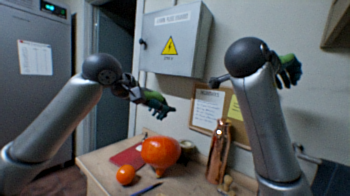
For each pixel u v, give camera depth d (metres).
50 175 1.558
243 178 0.551
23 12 1.137
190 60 0.537
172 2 0.695
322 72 0.415
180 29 0.555
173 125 0.771
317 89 0.423
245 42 0.209
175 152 0.521
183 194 0.478
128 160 0.605
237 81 0.235
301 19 0.435
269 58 0.214
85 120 1.524
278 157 0.217
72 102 0.244
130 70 1.851
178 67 0.573
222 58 0.588
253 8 0.510
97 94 0.259
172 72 0.593
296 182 0.220
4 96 1.139
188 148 0.611
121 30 1.633
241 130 0.548
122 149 0.703
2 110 1.144
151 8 0.816
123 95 0.299
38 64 1.268
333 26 0.351
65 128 0.259
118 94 0.295
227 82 0.582
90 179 0.516
